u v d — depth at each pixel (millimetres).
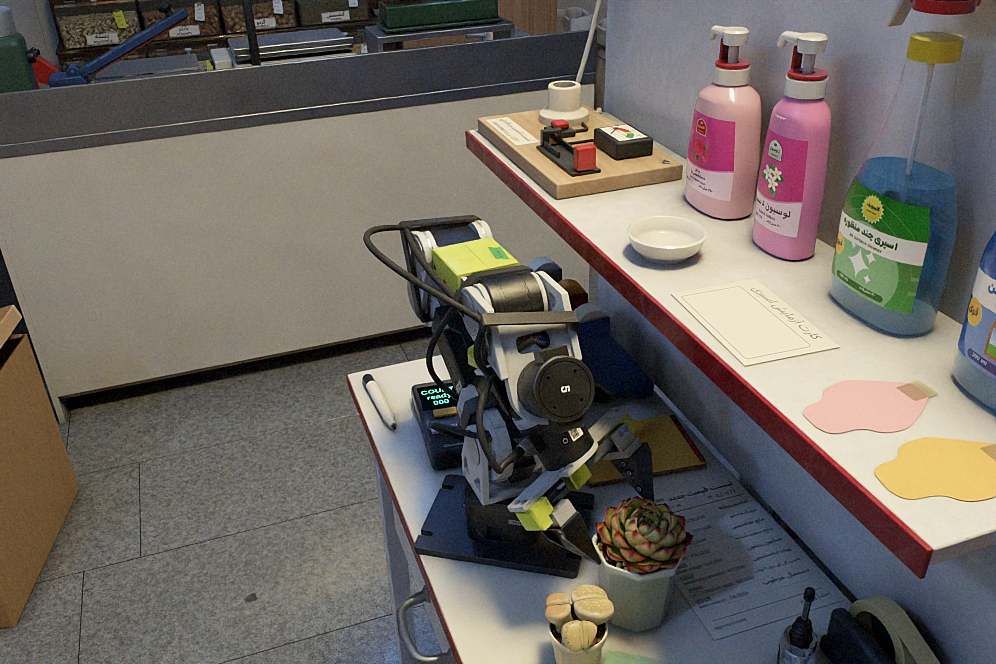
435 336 877
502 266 876
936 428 582
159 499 2445
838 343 676
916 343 673
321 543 2279
